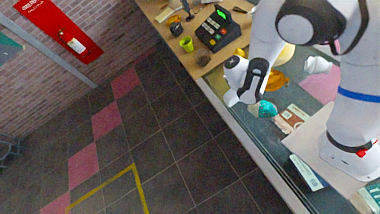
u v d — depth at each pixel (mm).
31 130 3520
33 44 2561
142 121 2572
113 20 2784
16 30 2381
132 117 2684
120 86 3146
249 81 635
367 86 402
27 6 2269
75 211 2294
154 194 2001
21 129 3418
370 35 331
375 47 339
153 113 2563
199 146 2063
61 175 2685
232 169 1812
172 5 1859
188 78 2620
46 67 2858
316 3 320
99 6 2589
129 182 2191
